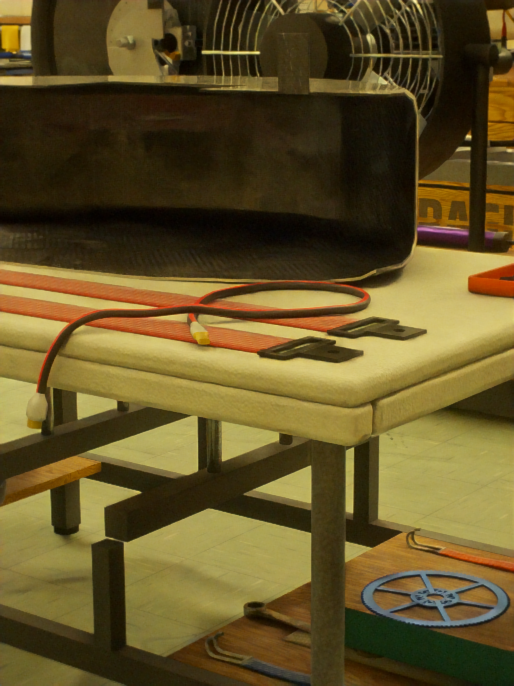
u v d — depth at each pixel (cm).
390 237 144.6
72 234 155.2
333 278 127.9
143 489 271.8
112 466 275.4
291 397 99.2
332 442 97.9
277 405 99.7
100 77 156.2
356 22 166.2
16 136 161.2
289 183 158.0
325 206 155.1
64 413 280.4
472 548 232.0
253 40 177.4
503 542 280.7
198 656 194.2
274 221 159.4
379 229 147.2
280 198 159.1
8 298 122.8
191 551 276.8
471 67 161.6
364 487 242.5
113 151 163.6
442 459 331.7
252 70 180.0
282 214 159.0
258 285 125.6
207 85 141.3
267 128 158.4
